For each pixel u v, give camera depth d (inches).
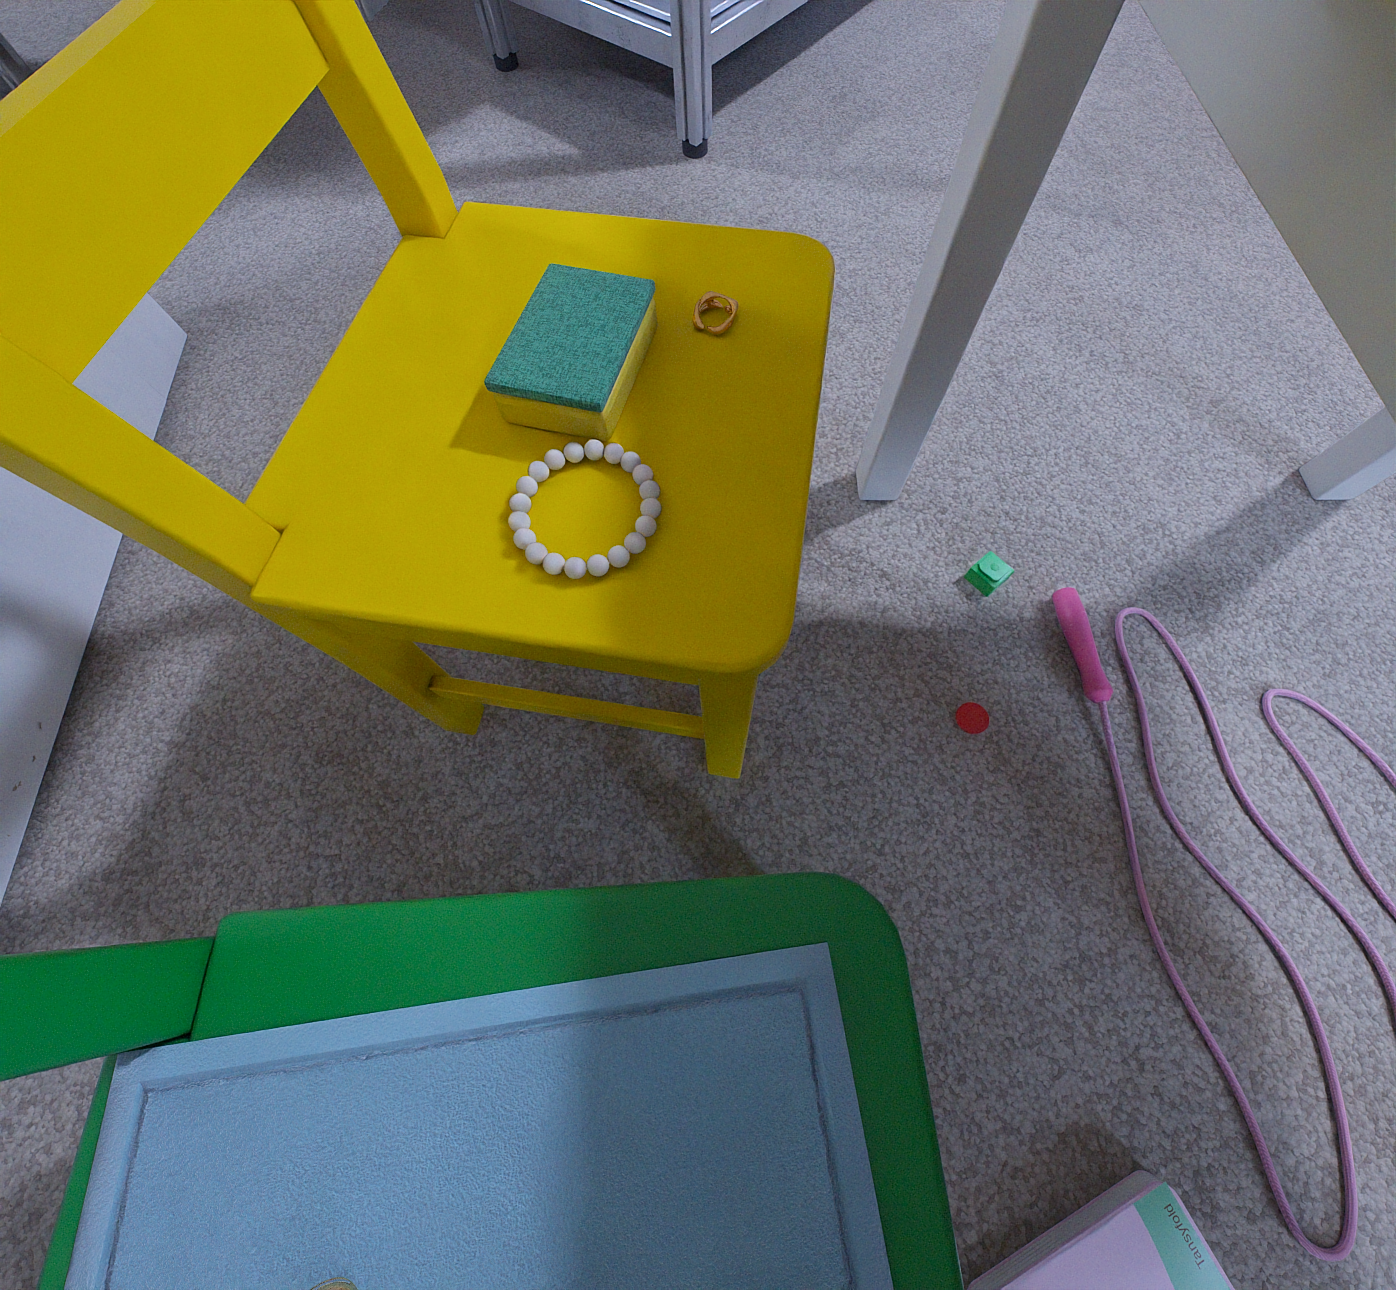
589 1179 7.02
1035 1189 16.05
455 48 41.59
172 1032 7.61
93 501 8.45
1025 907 18.89
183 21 9.04
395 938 8.16
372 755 21.08
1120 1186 15.91
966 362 28.72
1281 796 20.22
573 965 8.01
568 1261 6.72
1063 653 22.45
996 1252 15.53
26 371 7.41
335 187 35.00
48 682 20.88
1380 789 20.29
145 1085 7.43
